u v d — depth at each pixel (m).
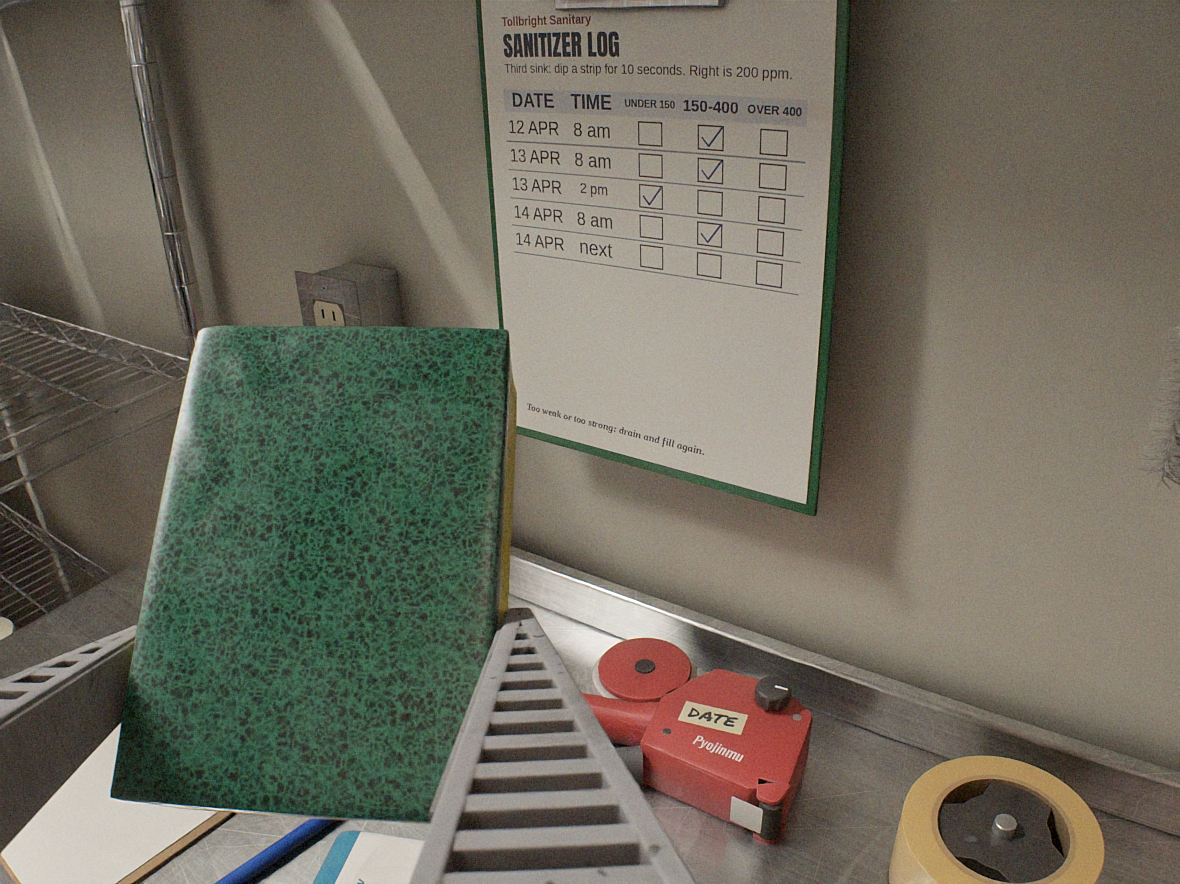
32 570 1.596
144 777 0.154
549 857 0.090
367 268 0.707
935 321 0.479
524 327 0.591
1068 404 0.454
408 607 0.168
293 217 0.747
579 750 0.114
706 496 0.617
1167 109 0.372
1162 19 0.357
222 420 0.183
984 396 0.479
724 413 0.529
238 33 0.697
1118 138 0.390
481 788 0.106
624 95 0.484
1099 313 0.427
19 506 1.492
